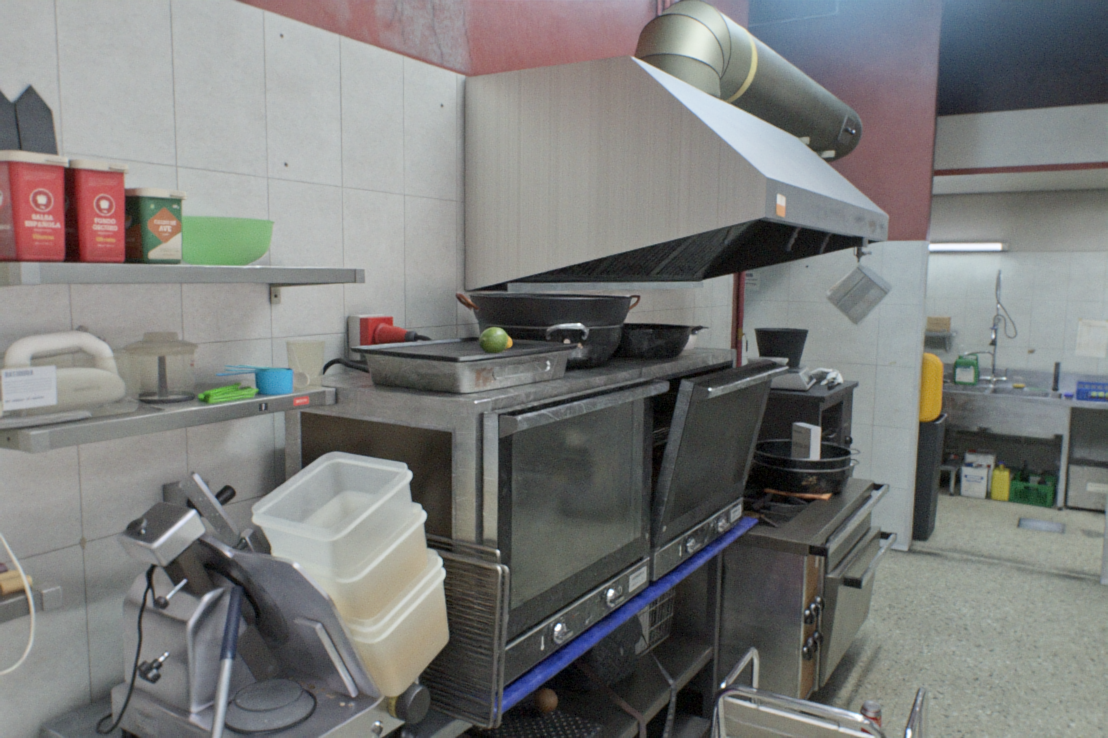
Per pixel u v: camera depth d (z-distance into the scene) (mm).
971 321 7344
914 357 5434
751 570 3076
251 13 2034
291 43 2140
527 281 3109
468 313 2835
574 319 2258
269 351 2150
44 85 1647
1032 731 3346
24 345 1433
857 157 5513
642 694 2748
